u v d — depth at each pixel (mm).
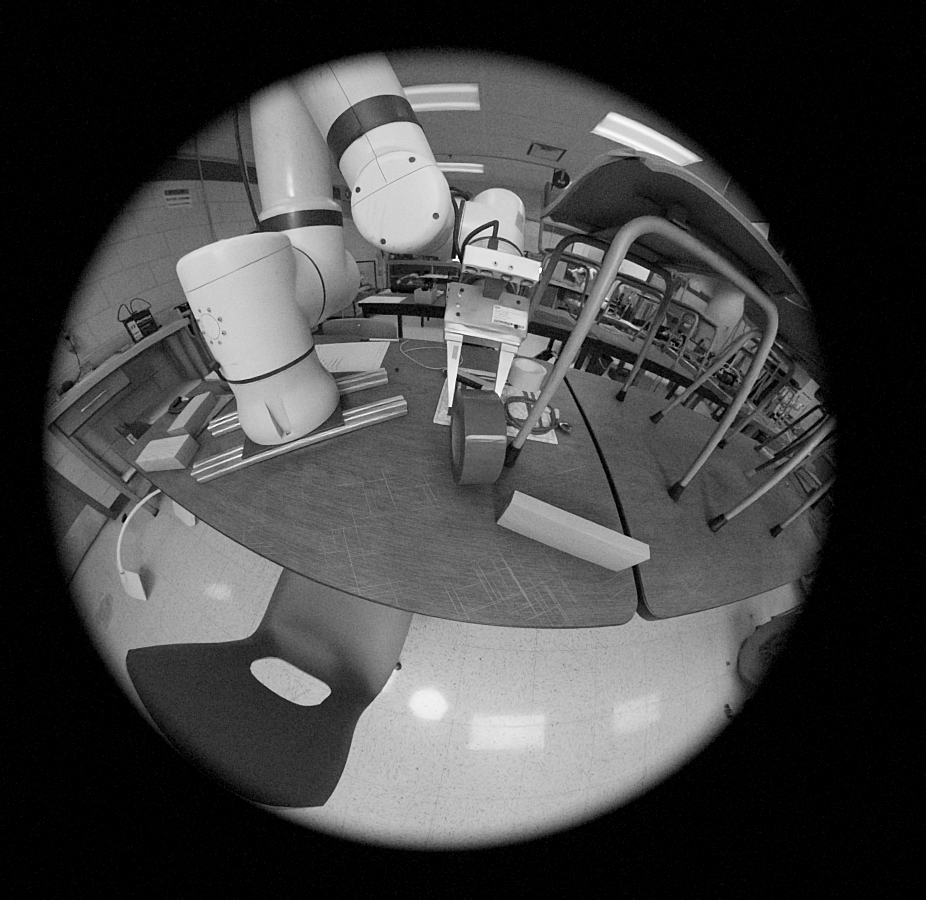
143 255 497
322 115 66
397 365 560
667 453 402
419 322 3151
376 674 340
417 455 352
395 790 269
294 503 275
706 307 3131
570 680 544
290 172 152
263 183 152
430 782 300
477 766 344
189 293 132
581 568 235
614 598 204
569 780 256
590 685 515
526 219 3379
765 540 214
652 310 3899
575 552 240
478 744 404
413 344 668
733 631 466
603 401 528
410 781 299
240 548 808
